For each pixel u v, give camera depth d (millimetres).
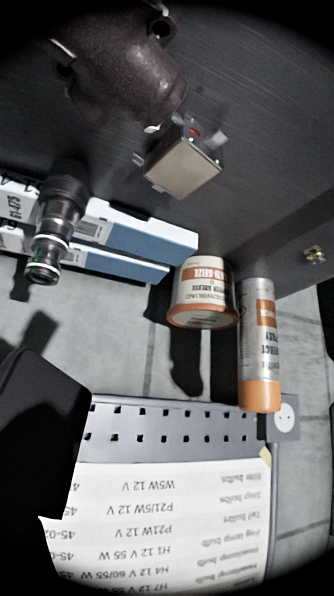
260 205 271
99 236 304
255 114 180
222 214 290
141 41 107
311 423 529
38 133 204
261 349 385
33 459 62
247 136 198
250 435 443
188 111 183
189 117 185
